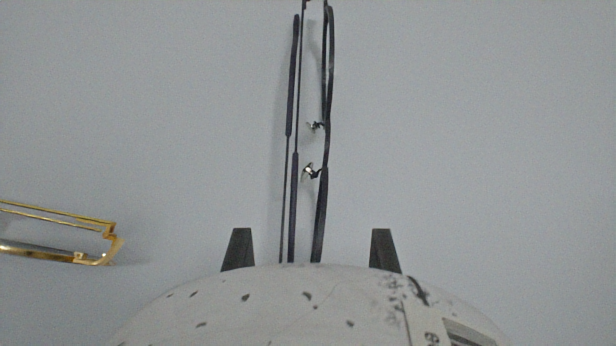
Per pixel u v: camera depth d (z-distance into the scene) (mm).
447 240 161
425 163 170
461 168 169
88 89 177
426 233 162
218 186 166
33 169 167
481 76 180
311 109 175
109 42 183
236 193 165
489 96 178
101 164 168
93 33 184
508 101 177
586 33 186
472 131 173
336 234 162
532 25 187
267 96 177
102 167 168
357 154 170
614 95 178
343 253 160
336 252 160
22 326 152
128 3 188
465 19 188
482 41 185
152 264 158
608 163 170
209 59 181
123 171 167
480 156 171
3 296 154
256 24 186
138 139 171
